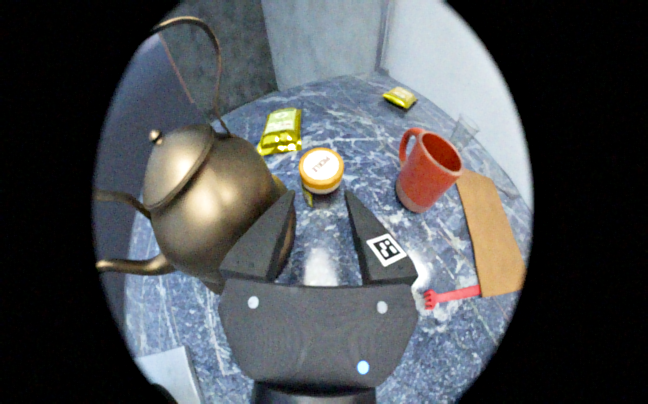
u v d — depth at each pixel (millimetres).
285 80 2168
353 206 148
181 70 1452
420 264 186
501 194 217
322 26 840
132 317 148
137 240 244
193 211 98
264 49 2011
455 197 231
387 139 320
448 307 147
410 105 414
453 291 151
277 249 110
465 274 162
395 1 298
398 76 531
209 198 105
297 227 234
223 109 2441
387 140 319
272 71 2418
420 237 205
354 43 720
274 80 2583
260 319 56
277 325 55
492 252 158
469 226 194
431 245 196
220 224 110
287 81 2112
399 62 483
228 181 118
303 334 52
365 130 340
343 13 617
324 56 1053
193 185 97
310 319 57
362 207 146
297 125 340
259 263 90
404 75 500
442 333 131
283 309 61
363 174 273
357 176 272
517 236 156
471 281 153
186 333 155
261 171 154
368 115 375
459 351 109
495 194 214
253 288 69
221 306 60
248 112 448
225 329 52
